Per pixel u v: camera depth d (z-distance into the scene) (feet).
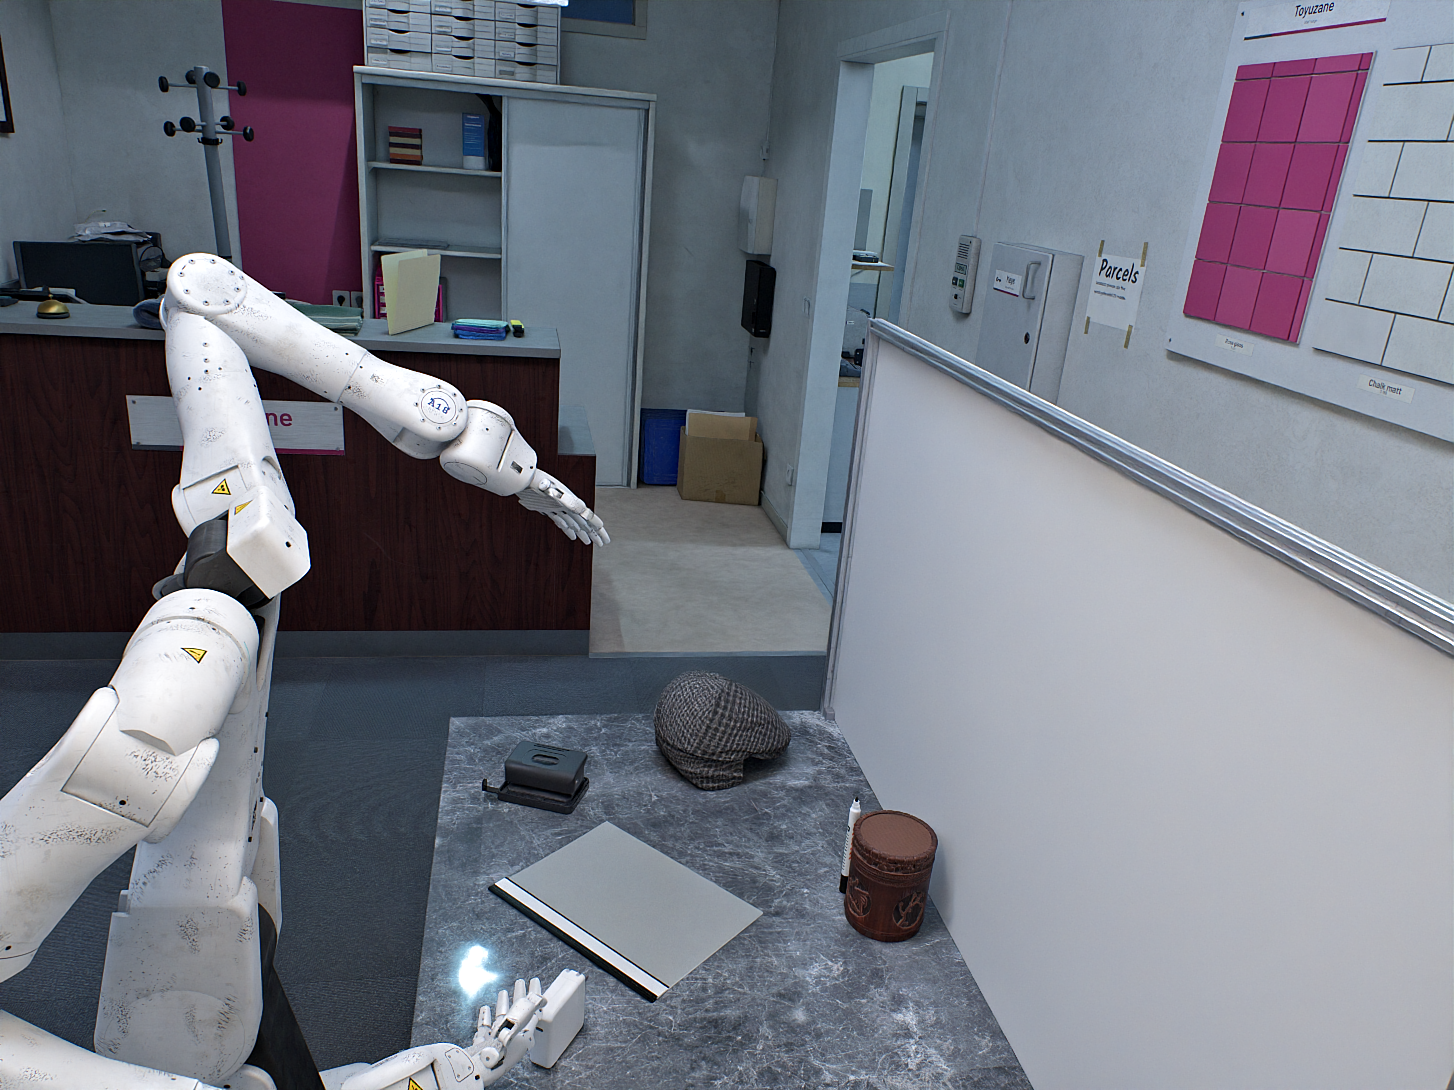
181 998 3.637
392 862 8.756
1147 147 7.326
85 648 11.491
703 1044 4.191
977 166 10.029
